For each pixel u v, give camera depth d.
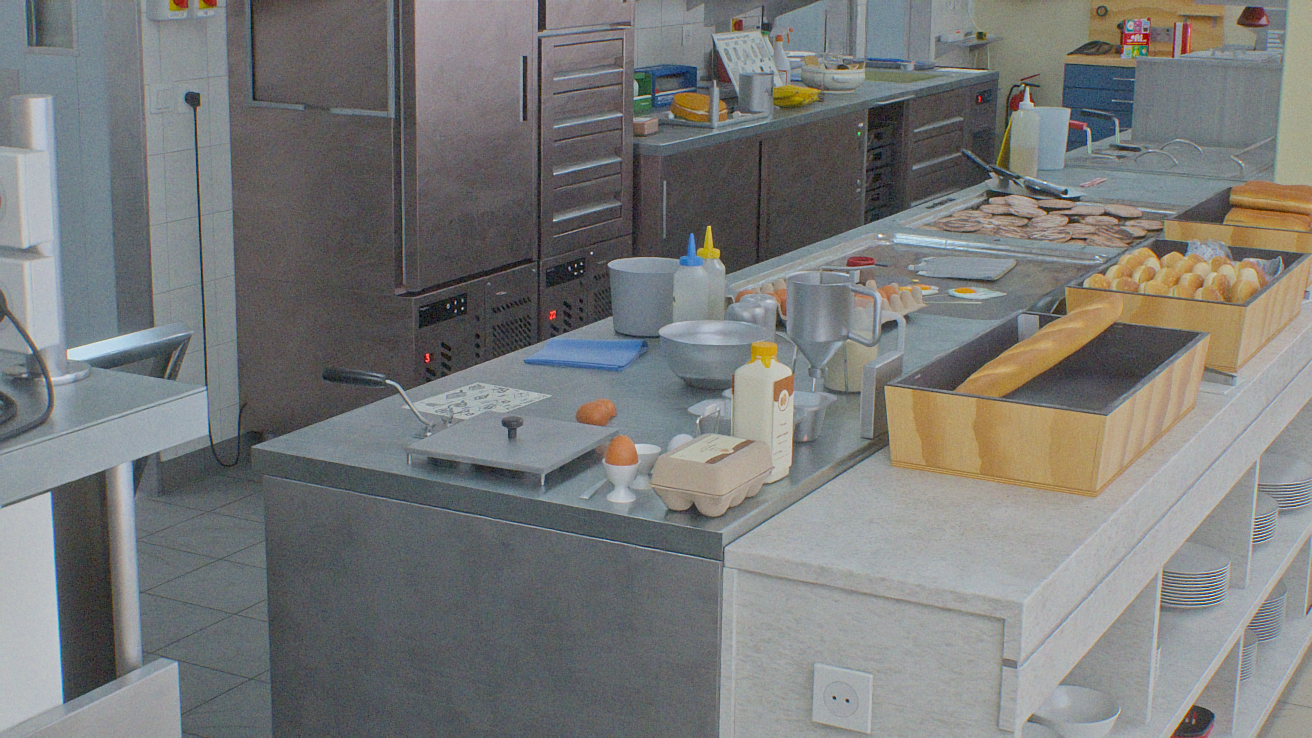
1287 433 4.517
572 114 6.381
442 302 5.802
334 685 3.075
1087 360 3.527
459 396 3.377
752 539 2.718
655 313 3.827
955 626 2.555
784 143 7.568
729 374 3.408
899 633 2.596
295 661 3.104
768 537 2.727
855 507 2.866
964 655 2.557
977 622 2.539
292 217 5.812
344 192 5.702
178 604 4.916
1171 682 3.402
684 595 2.733
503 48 5.915
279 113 5.759
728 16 8.417
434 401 3.342
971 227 5.162
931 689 2.590
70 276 5.806
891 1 10.947
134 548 1.869
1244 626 3.722
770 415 2.877
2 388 1.787
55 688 1.789
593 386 3.460
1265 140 6.543
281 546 3.070
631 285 3.818
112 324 5.765
